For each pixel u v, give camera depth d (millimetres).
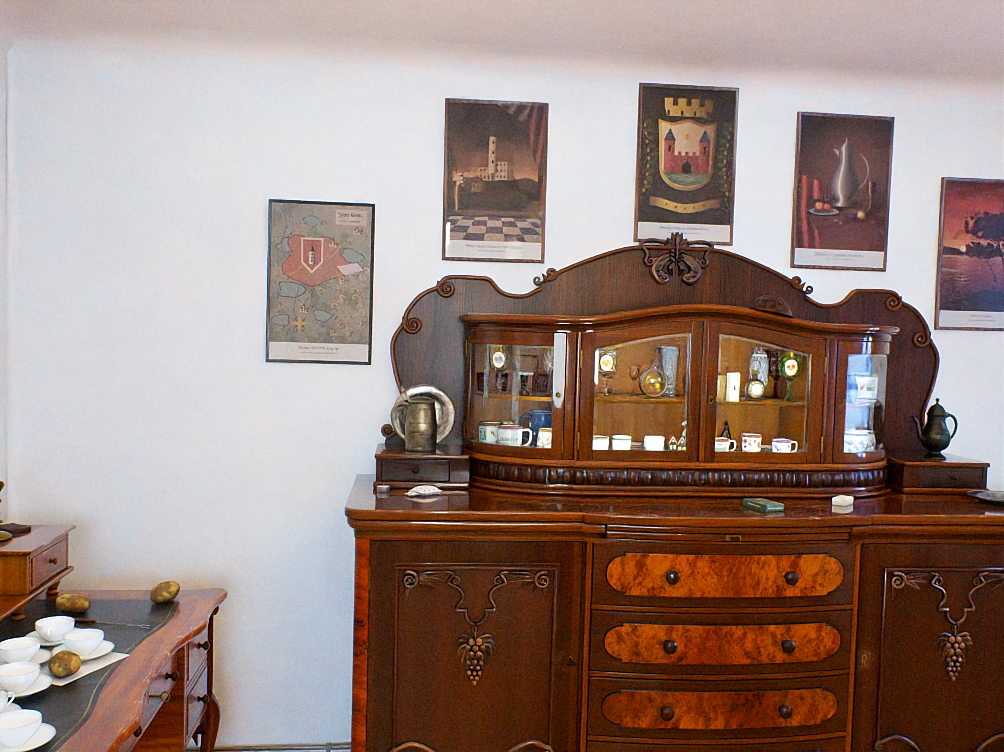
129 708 1902
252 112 3102
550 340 2864
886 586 2726
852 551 2700
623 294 3223
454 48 3046
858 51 2966
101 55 3040
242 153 3106
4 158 2994
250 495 3171
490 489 2939
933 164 3338
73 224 3066
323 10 2724
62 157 3051
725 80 3221
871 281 3340
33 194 3049
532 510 2609
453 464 2927
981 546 2759
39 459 3098
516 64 3140
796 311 3285
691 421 2904
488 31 2872
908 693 2759
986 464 3089
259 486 3172
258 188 3117
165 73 3069
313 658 3221
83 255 3074
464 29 2860
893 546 2733
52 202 3056
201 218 3105
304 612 3209
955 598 2756
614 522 2586
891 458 3153
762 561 2632
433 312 3164
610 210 3234
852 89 3271
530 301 3193
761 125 3269
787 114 3276
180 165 3089
